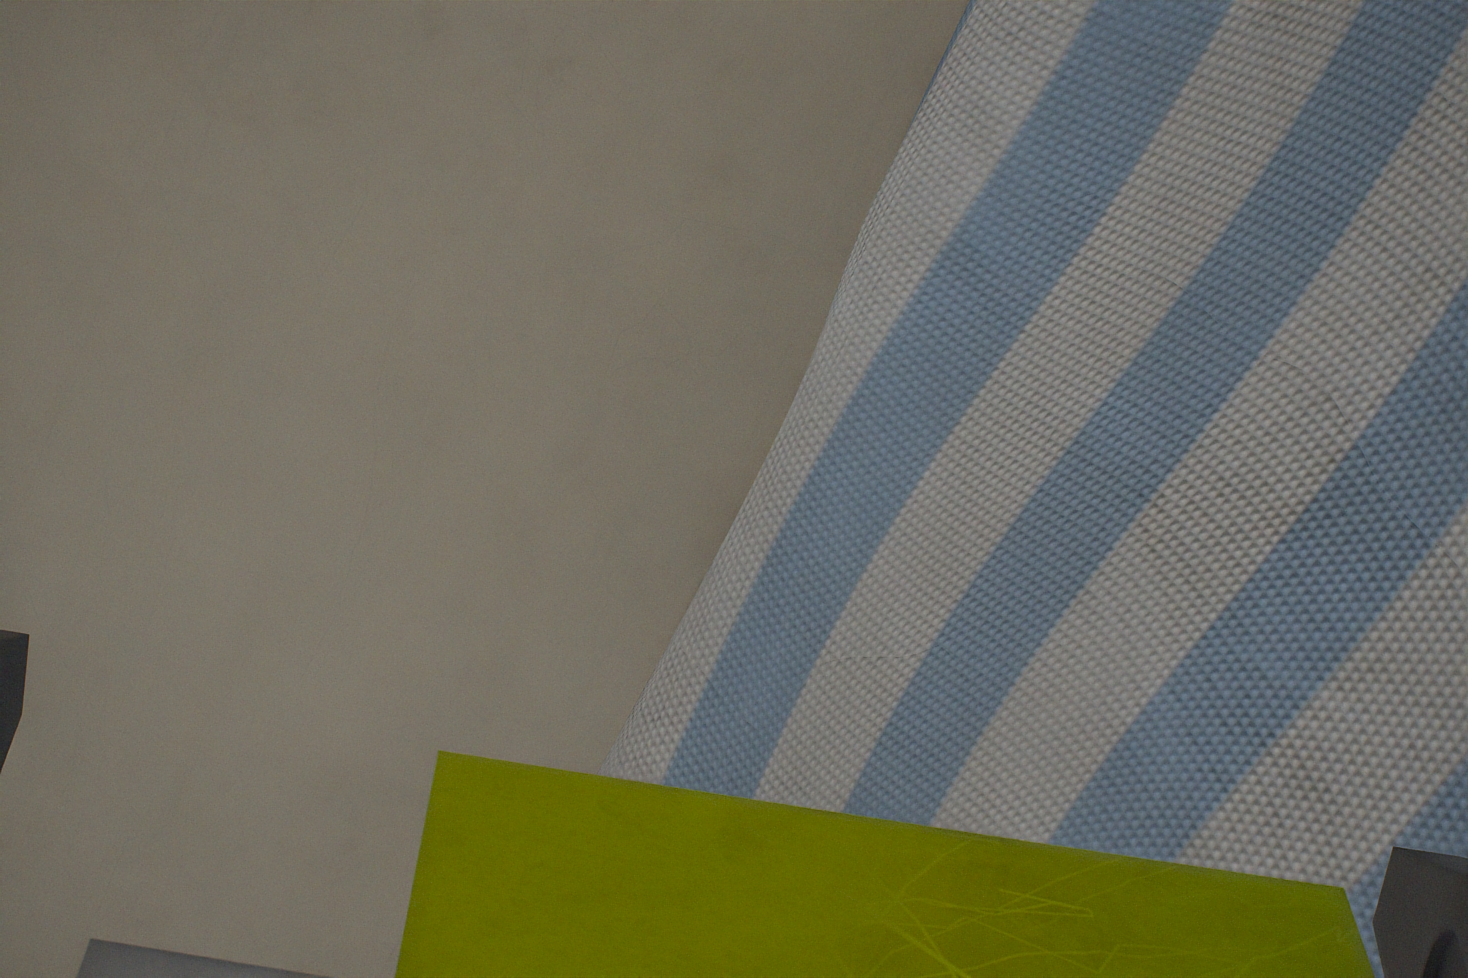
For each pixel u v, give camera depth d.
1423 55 0.351
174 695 0.518
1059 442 0.401
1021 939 0.095
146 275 0.475
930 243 0.427
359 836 0.546
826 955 0.092
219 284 0.480
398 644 0.526
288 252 0.480
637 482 0.522
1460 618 0.330
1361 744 0.340
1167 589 0.376
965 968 0.093
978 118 0.418
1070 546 0.395
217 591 0.510
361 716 0.532
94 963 0.085
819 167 0.499
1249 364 0.370
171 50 0.456
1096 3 0.400
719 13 0.479
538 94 0.478
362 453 0.503
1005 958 0.094
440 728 0.538
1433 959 0.181
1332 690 0.346
